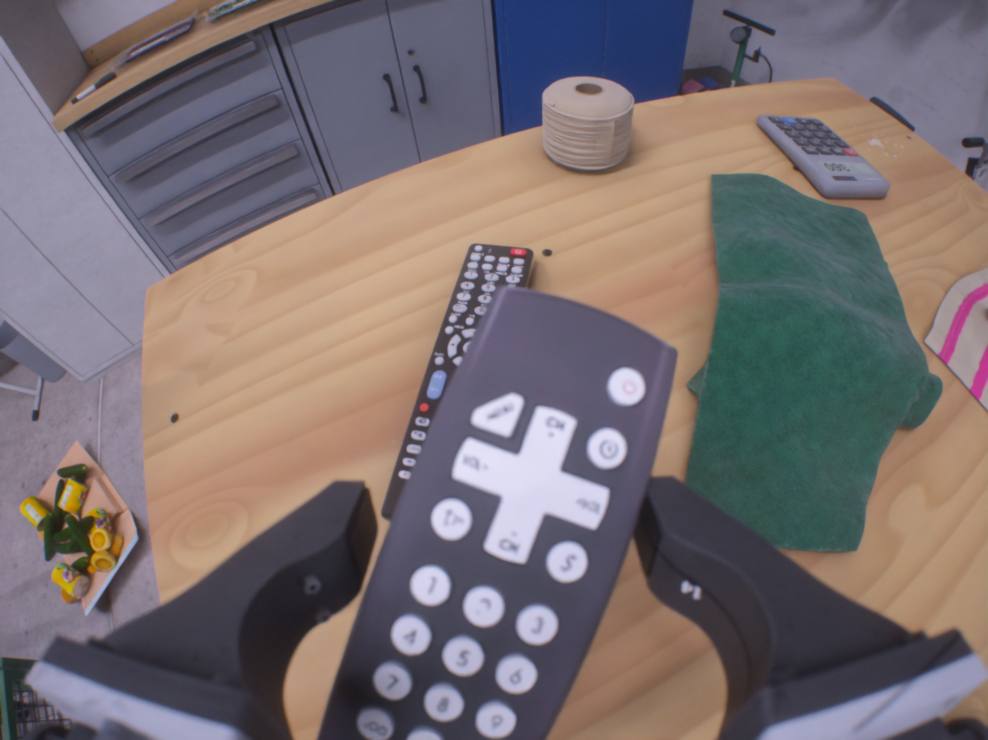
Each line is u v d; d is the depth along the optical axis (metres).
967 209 0.366
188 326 0.344
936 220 0.355
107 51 0.931
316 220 0.394
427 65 1.162
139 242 1.144
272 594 0.082
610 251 0.344
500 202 0.383
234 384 0.309
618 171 0.397
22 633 0.930
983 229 0.349
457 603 0.096
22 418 1.372
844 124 0.451
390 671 0.091
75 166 0.862
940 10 0.896
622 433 0.107
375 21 0.991
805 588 0.072
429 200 0.392
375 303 0.335
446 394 0.111
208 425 0.294
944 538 0.207
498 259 0.322
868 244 0.316
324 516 0.100
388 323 0.325
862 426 0.232
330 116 1.164
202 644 0.064
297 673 0.210
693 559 0.088
